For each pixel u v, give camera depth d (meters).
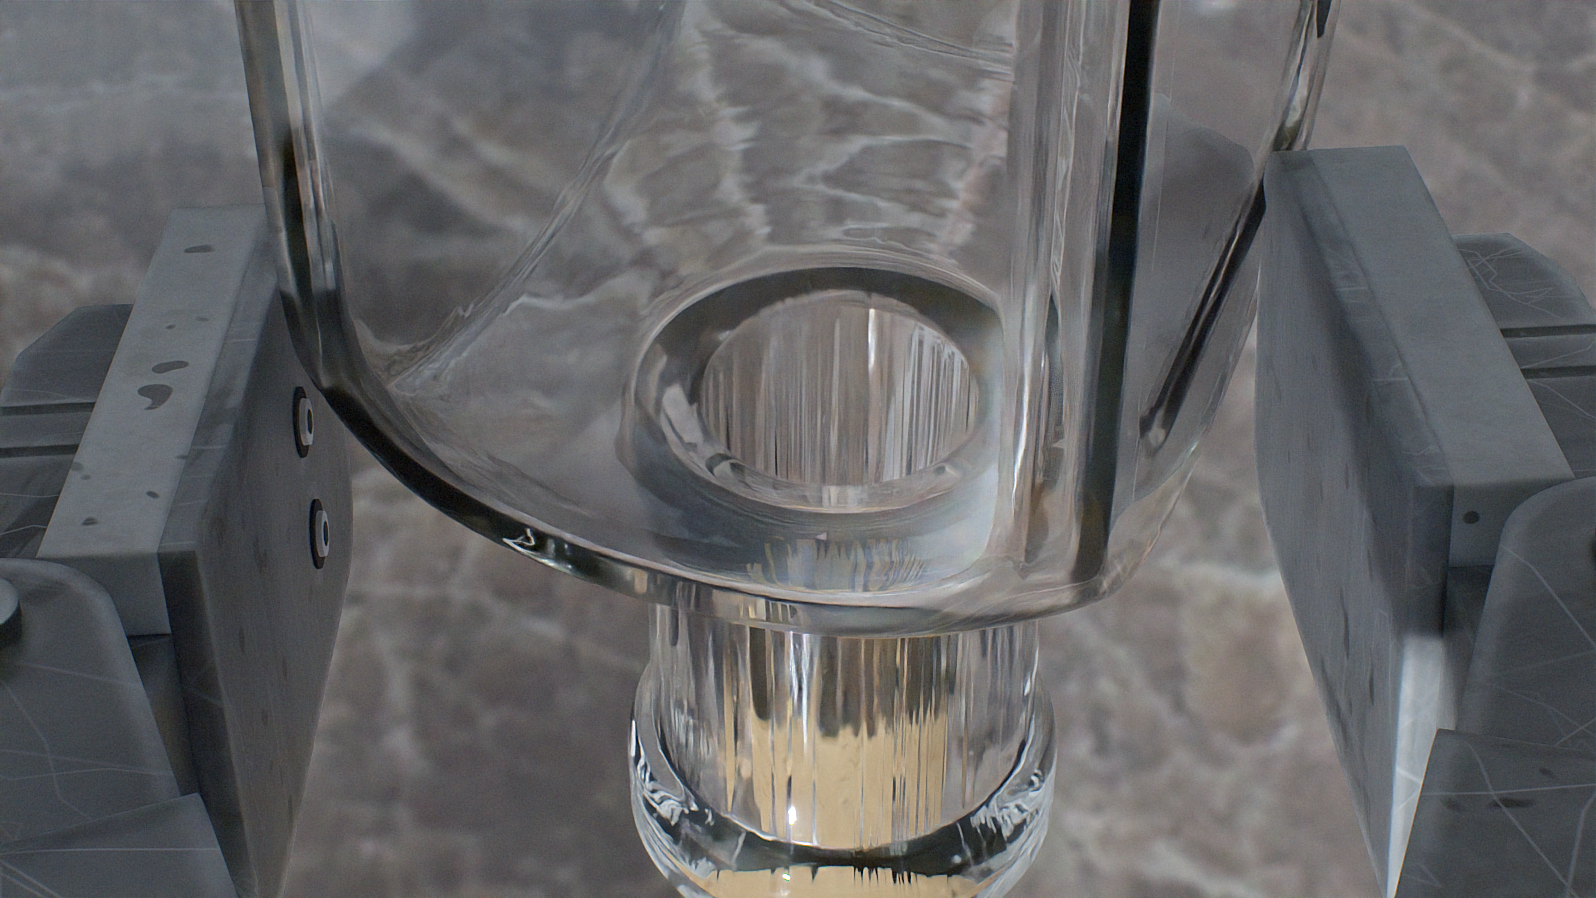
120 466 0.124
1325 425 0.137
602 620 0.355
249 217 0.146
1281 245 0.147
